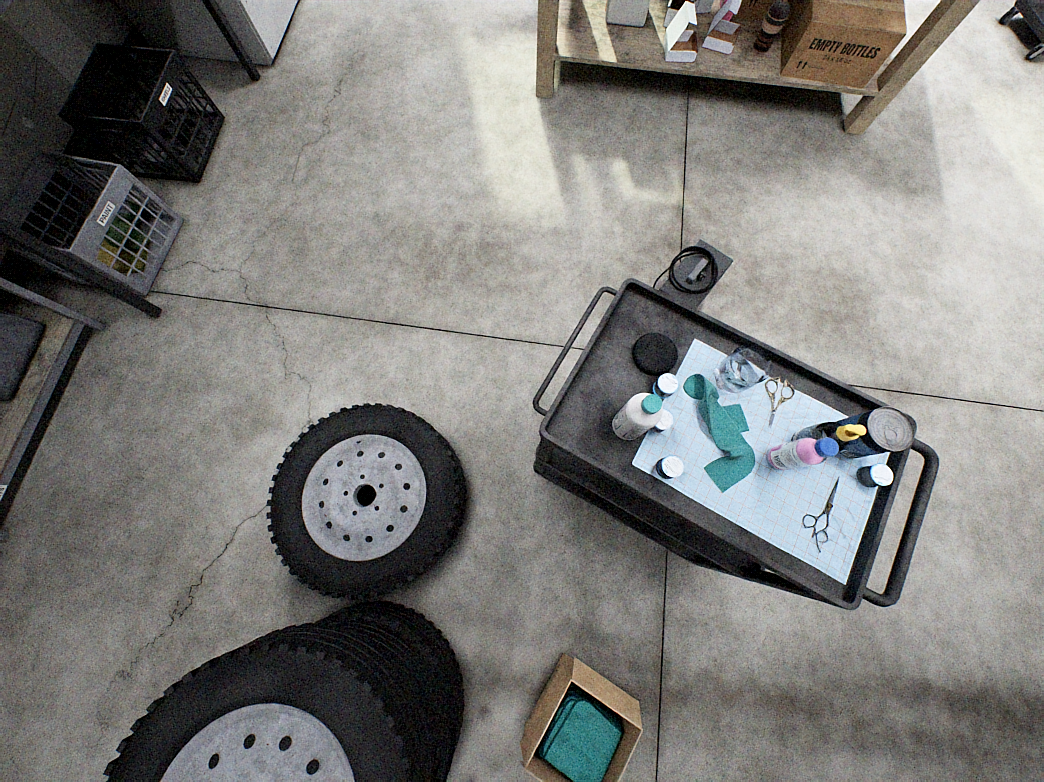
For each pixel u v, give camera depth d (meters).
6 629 1.543
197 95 2.251
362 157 2.148
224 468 1.711
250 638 1.542
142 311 1.899
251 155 2.145
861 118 2.139
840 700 1.506
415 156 2.153
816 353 1.875
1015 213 2.093
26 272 1.940
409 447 1.531
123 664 1.516
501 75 2.311
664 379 0.916
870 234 2.050
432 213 2.059
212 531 1.643
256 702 0.924
